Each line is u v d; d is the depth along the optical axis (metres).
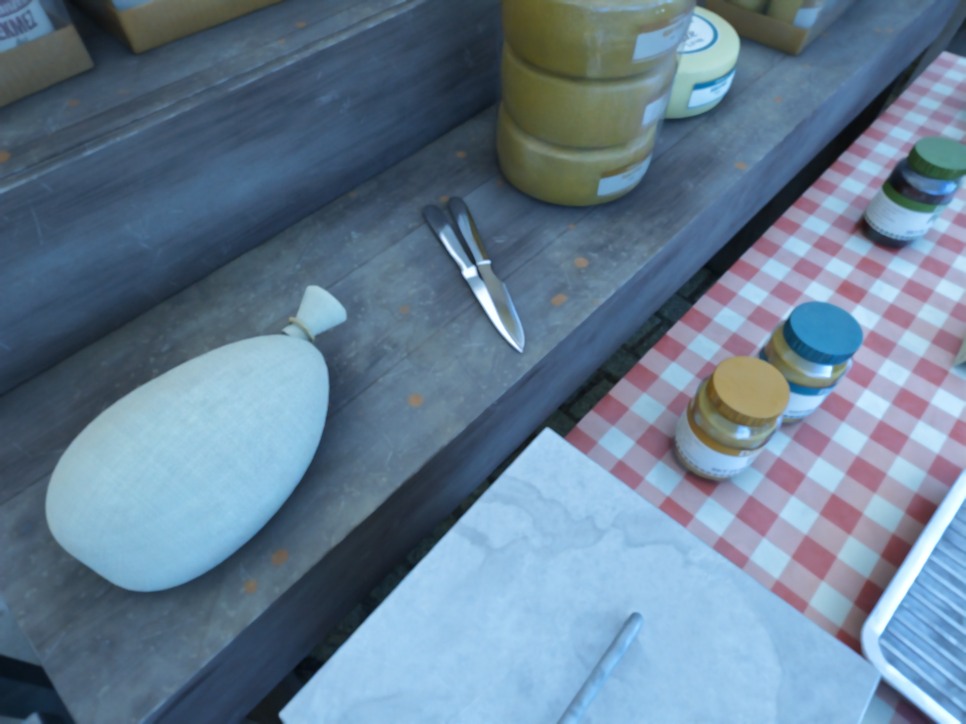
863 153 1.025
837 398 0.737
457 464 0.553
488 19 0.687
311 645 0.539
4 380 0.510
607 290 0.595
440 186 0.687
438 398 0.520
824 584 0.608
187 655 0.401
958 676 0.559
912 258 0.879
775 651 0.351
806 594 0.602
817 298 0.833
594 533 0.391
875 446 0.699
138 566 0.385
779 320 0.809
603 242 0.635
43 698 0.605
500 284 0.593
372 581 0.563
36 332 0.507
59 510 0.372
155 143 0.490
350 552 0.483
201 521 0.393
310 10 0.591
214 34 0.561
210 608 0.418
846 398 0.737
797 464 0.685
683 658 0.349
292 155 0.594
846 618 0.589
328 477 0.476
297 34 0.563
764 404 0.572
